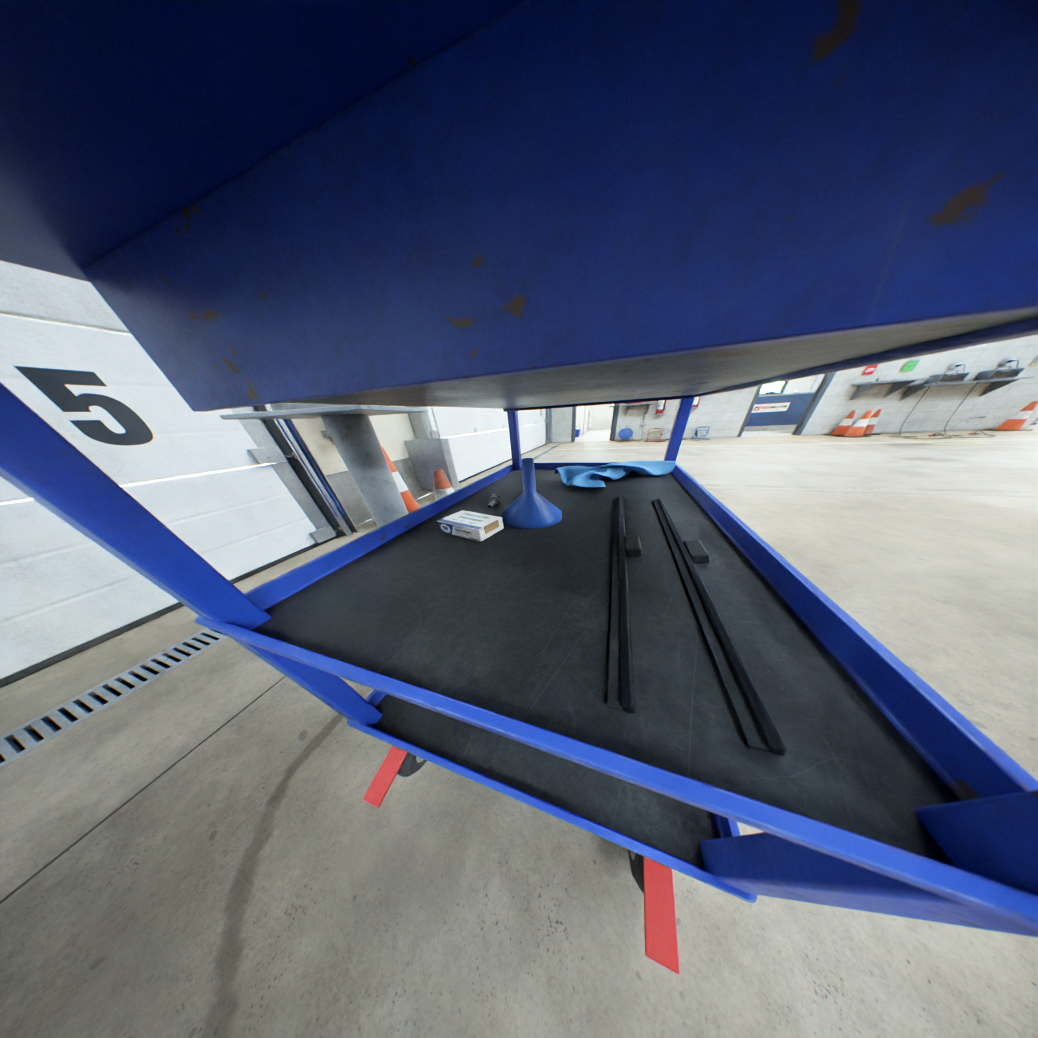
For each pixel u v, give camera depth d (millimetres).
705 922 319
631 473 751
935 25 51
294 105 80
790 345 126
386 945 317
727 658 179
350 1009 284
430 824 411
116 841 414
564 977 293
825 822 110
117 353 783
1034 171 57
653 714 153
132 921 344
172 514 924
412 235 95
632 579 278
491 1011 278
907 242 66
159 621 912
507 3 63
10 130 82
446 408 2313
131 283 144
